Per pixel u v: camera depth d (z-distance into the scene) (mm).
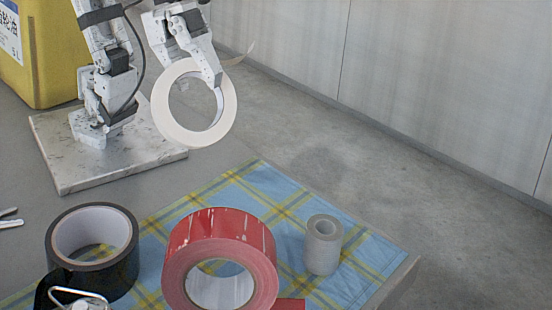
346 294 554
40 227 610
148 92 923
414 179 2123
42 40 805
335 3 2490
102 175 687
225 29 3083
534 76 1909
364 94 2473
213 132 588
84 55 869
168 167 735
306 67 2696
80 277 499
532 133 1952
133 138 769
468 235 1839
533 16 1873
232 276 533
